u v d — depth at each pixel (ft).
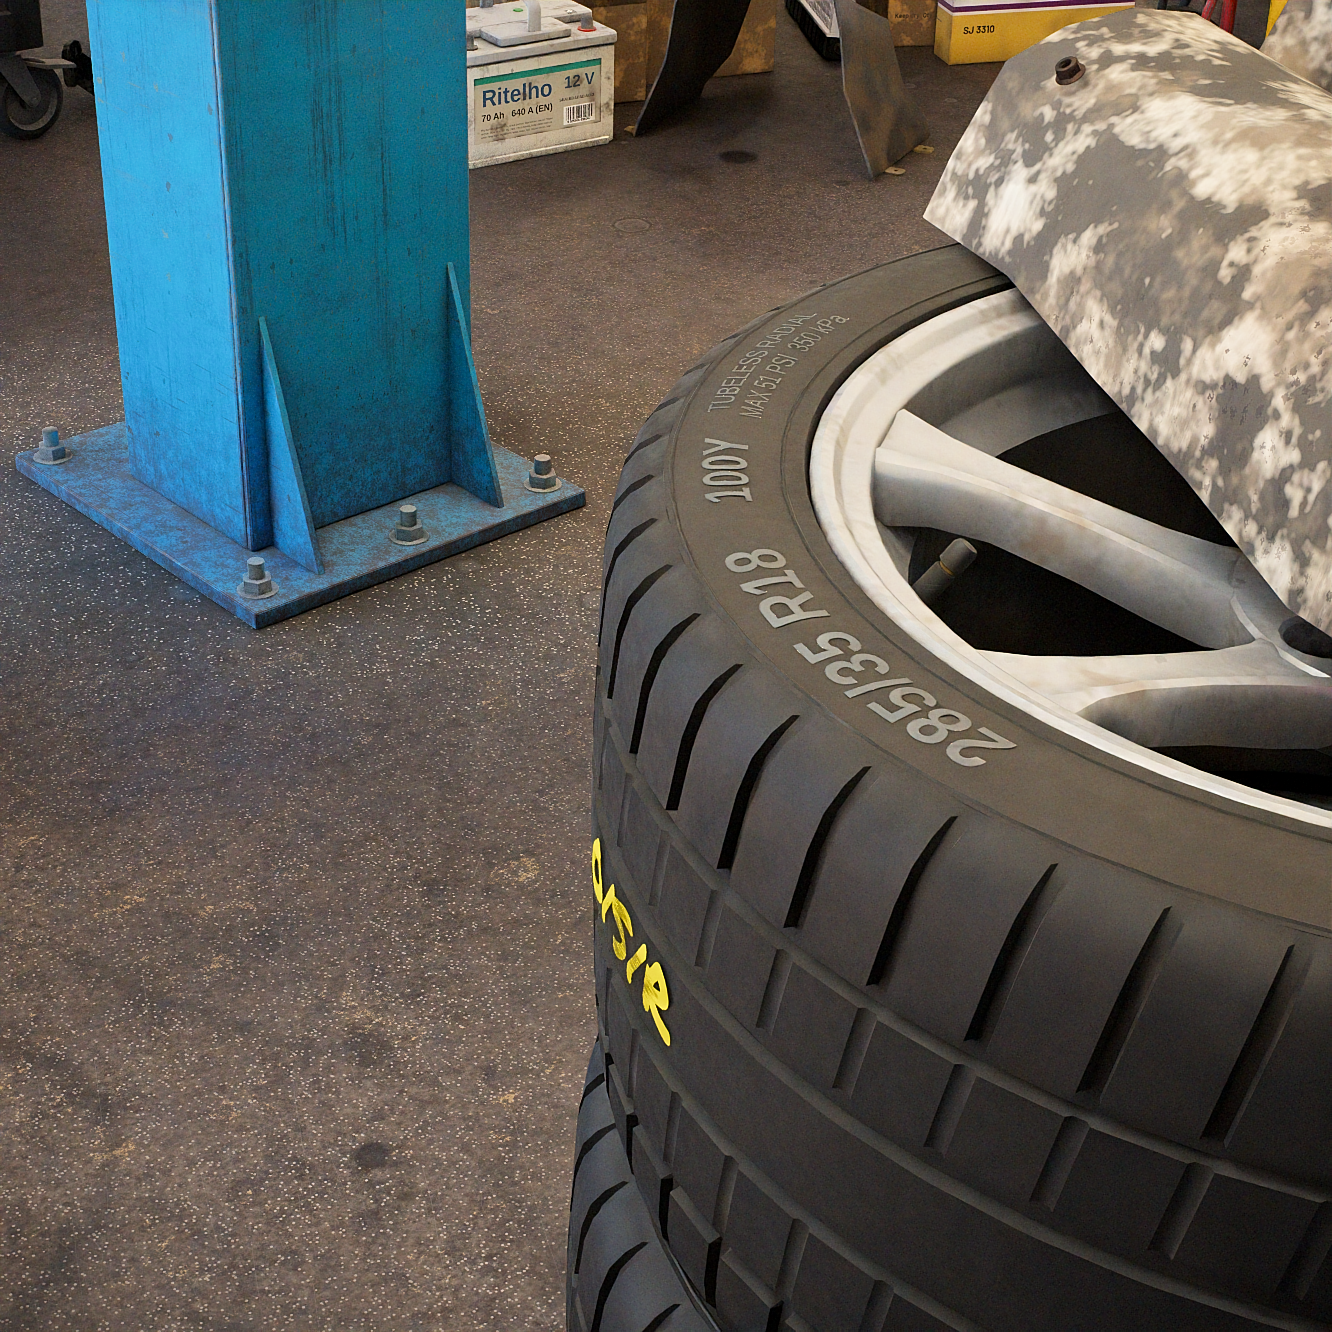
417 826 7.285
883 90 12.475
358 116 8.156
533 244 11.369
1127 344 3.244
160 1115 6.163
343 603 8.426
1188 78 3.447
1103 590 3.182
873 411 3.249
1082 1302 2.462
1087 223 3.365
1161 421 3.159
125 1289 5.649
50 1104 6.187
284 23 7.817
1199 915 2.275
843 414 3.190
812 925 2.534
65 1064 6.321
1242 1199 2.315
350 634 8.246
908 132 12.583
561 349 10.338
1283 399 2.931
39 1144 6.060
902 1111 2.516
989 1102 2.429
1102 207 3.352
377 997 6.589
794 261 11.271
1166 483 3.727
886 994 2.475
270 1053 6.379
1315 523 2.862
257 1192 5.935
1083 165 3.424
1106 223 3.333
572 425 9.699
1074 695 2.675
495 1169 6.026
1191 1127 2.306
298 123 8.003
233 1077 6.294
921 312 3.470
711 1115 2.853
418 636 8.247
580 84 12.384
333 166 8.166
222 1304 5.617
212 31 7.683
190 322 8.367
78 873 7.038
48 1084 6.252
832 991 2.538
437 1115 6.190
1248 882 2.298
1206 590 3.126
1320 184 3.105
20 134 12.350
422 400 8.840
